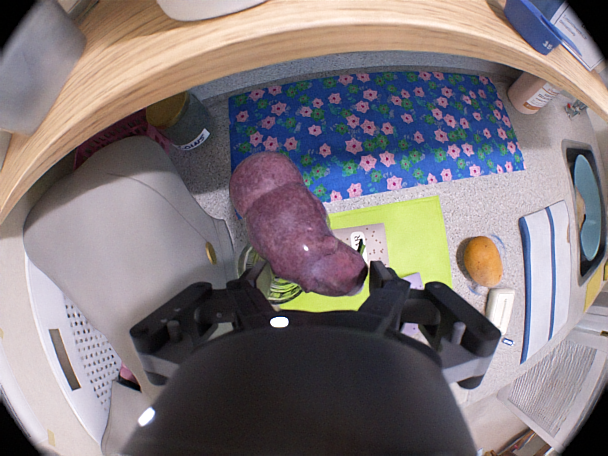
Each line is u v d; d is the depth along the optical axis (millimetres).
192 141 390
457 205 393
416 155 405
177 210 228
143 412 231
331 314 102
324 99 427
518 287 367
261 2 70
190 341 92
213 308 126
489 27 61
